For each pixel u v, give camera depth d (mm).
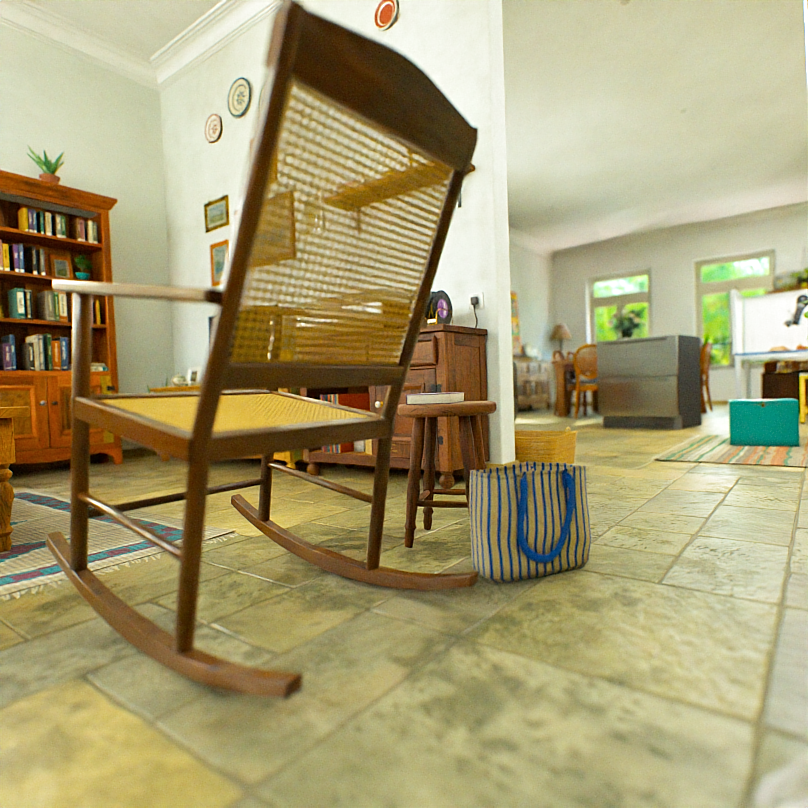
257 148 742
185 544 883
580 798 607
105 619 1068
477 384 2656
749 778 631
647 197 7884
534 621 1064
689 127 5734
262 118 732
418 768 664
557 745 698
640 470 2801
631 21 4008
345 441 1126
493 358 2715
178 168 4353
